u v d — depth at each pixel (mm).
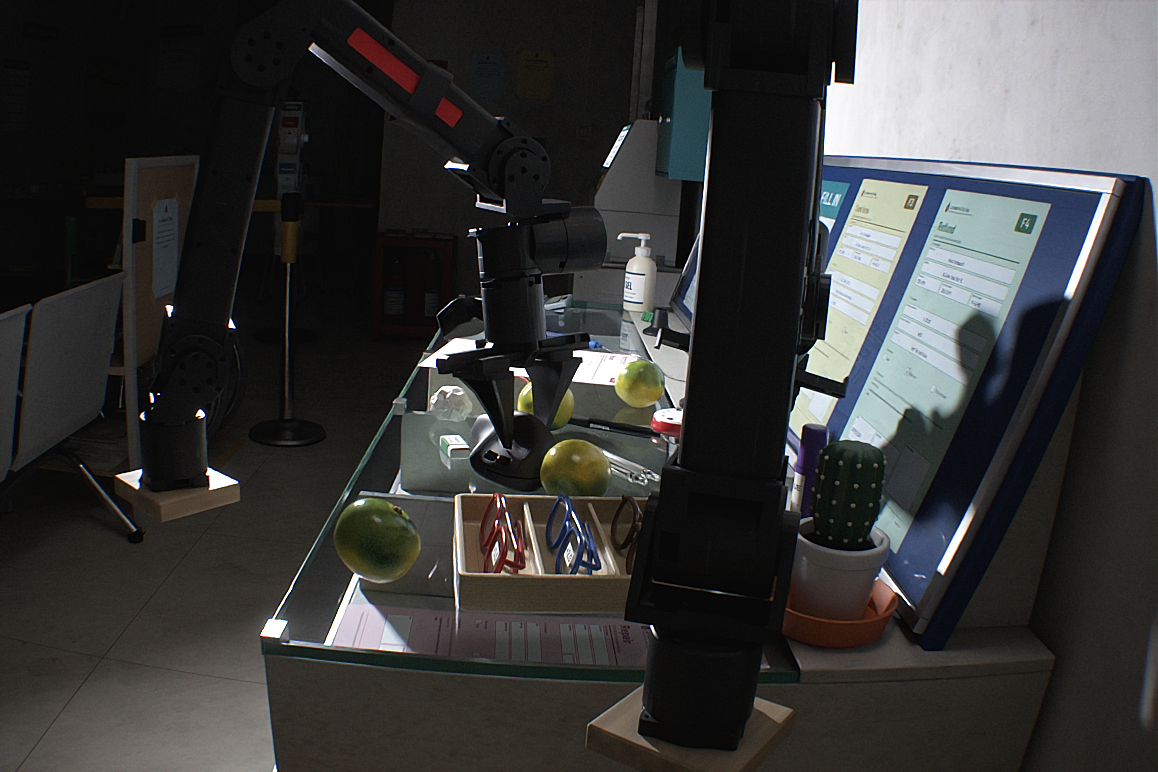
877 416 848
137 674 1914
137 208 2495
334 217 9178
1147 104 545
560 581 647
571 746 600
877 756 614
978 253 758
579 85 5589
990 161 803
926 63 955
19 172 6413
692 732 471
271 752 1727
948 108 899
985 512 609
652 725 480
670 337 824
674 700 471
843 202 1167
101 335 2341
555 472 838
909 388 803
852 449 626
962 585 609
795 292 448
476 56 5524
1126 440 569
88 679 1850
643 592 491
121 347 2777
